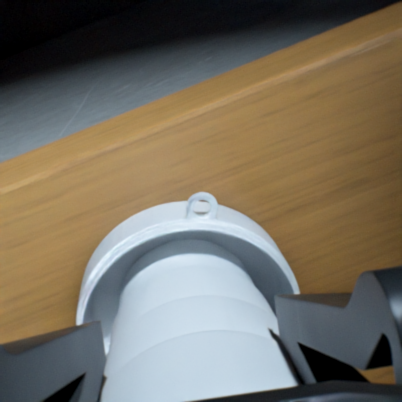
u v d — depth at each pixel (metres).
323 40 0.239
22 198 0.222
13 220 0.225
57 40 0.972
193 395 0.135
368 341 0.099
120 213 0.228
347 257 0.244
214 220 0.214
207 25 0.555
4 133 0.451
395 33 0.217
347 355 0.110
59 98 0.498
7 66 0.892
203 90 0.238
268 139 0.225
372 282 0.094
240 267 0.226
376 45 0.218
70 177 0.222
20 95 0.590
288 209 0.235
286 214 0.235
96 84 0.493
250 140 0.224
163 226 0.212
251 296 0.196
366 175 0.233
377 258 0.245
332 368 0.136
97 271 0.215
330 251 0.242
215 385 0.137
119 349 0.175
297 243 0.240
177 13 0.715
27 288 0.234
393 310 0.088
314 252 0.242
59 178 0.221
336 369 0.136
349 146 0.229
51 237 0.228
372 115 0.226
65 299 0.237
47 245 0.229
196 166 0.225
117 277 0.235
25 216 0.225
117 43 0.672
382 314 0.092
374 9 0.374
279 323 0.160
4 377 0.102
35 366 0.116
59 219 0.226
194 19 0.620
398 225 0.242
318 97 0.222
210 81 0.247
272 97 0.220
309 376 0.138
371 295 0.095
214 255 0.221
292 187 0.232
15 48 1.081
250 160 0.227
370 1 0.398
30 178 0.221
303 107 0.222
